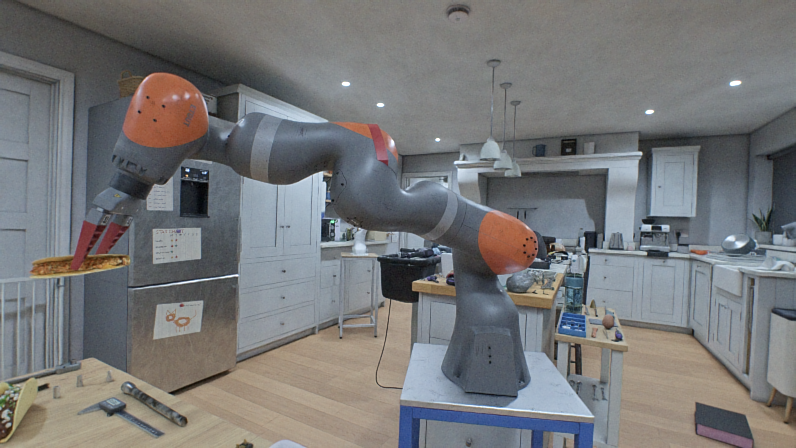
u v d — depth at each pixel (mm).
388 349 3190
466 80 2942
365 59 2623
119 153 614
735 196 4173
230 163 681
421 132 4680
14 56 1978
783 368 2128
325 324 3775
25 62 2020
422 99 3432
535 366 1016
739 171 4155
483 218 828
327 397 2280
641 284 4128
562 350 1266
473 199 5332
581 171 4670
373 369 2743
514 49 2393
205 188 2376
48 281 2123
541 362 1047
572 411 769
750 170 4067
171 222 2156
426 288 1476
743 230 4136
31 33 2049
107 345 2127
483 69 2721
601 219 4849
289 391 2340
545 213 5194
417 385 872
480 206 849
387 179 694
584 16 1983
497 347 829
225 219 2485
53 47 2141
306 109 3865
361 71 2837
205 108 680
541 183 5222
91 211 572
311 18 2106
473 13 2001
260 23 2175
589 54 2417
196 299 2316
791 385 2085
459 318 938
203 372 2376
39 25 2078
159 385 2123
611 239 4300
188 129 652
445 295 1468
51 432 638
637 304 4146
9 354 2081
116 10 2066
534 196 5268
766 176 3913
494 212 851
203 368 2375
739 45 2204
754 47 2217
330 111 3909
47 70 2110
